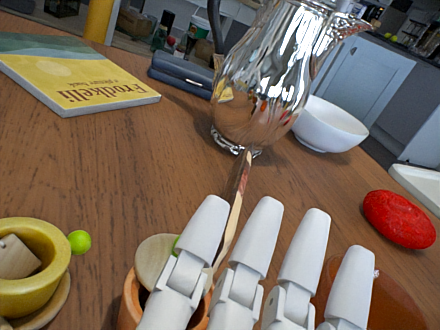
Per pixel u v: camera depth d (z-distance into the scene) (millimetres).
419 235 438
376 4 4372
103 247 271
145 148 410
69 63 489
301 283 128
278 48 413
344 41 1698
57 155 338
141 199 333
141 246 216
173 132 471
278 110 434
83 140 375
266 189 444
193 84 608
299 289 128
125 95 476
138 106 494
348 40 1708
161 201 342
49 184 303
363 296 130
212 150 473
